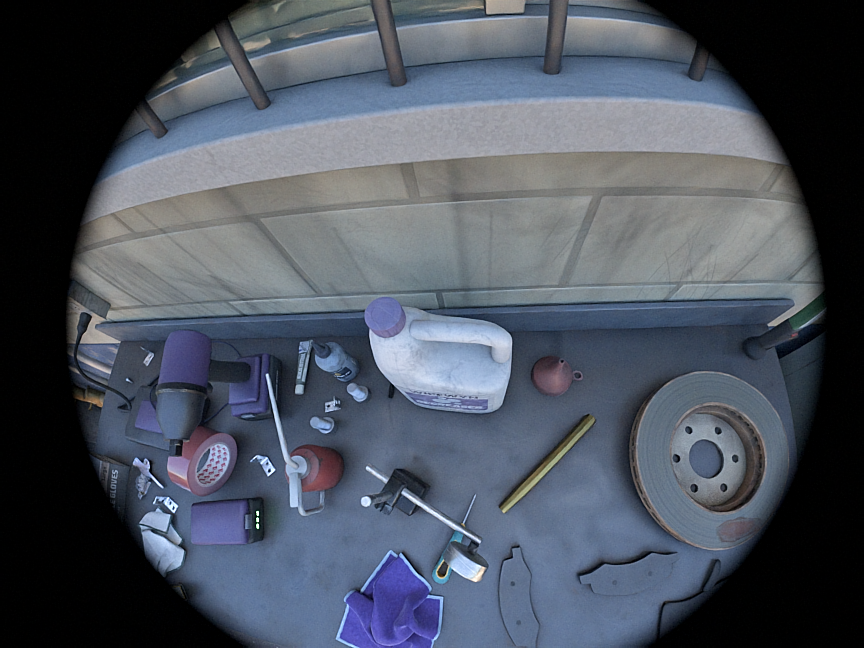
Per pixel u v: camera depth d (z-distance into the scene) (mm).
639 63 241
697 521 444
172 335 451
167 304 610
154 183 290
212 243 433
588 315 582
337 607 489
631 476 528
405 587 489
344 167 288
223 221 395
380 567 511
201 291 557
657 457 492
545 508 524
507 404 602
